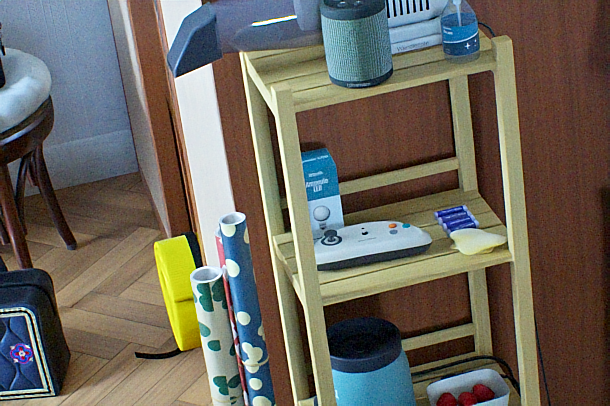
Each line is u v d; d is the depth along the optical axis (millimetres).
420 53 2020
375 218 2214
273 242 2211
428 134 2247
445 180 2282
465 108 2197
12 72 3273
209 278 2163
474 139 2267
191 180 2702
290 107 1925
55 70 3711
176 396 3010
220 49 1992
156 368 3100
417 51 2031
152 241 3537
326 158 2147
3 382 3041
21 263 3267
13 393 3054
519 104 2261
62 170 3797
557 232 2360
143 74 3169
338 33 1920
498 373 2249
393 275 2079
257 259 2263
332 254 2091
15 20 3641
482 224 2164
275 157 2206
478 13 2191
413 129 2238
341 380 2165
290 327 2271
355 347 2196
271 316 2304
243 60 2095
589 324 2439
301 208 1983
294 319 2267
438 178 2278
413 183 2272
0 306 2974
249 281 2117
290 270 2123
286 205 2203
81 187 3806
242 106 2165
